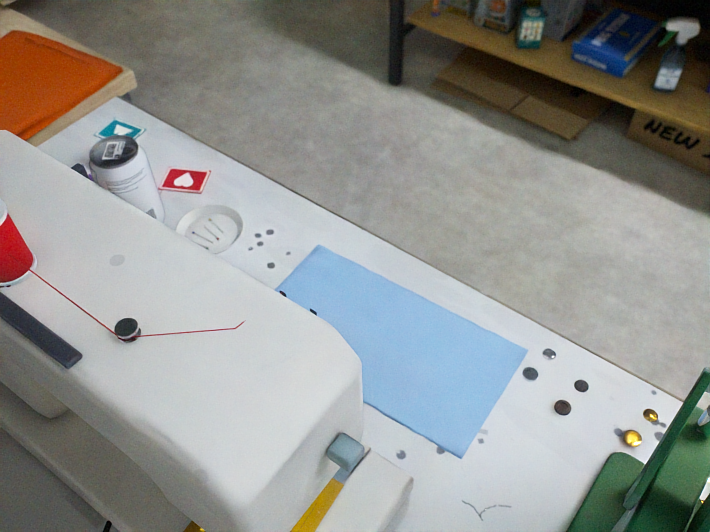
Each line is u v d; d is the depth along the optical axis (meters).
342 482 0.602
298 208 0.893
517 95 2.245
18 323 0.418
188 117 2.238
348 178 2.037
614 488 0.632
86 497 0.606
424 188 2.003
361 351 0.748
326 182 2.029
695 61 2.026
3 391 0.640
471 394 0.710
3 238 0.419
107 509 0.567
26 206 0.489
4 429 0.679
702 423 0.495
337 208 1.959
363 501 0.566
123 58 2.461
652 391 0.712
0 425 0.676
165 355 0.406
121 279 0.444
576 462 0.665
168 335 0.416
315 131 2.178
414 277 0.815
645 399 0.706
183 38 2.535
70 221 0.478
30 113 1.004
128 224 0.475
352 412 0.450
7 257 0.428
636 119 2.064
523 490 0.649
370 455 0.591
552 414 0.698
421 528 0.628
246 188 0.919
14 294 0.438
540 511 0.636
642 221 1.901
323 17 2.604
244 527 0.392
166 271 0.448
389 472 0.581
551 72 2.014
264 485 0.381
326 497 0.567
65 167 0.518
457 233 1.888
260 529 0.407
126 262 0.453
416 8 2.630
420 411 0.699
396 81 2.300
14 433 0.626
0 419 0.624
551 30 2.101
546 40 2.113
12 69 1.087
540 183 2.005
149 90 2.336
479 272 1.799
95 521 0.639
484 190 1.992
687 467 0.488
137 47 2.504
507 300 1.739
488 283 1.775
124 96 1.121
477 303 0.789
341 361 0.417
